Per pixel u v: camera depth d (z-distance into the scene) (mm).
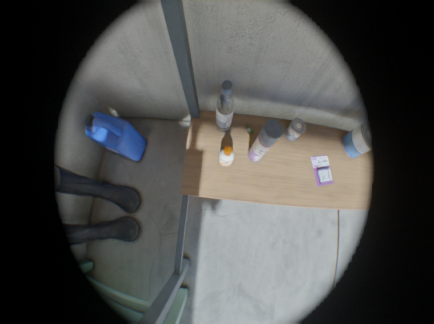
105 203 736
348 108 546
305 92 528
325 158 566
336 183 542
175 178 763
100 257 671
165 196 742
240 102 644
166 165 779
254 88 556
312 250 668
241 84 546
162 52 446
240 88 566
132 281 647
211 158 574
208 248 684
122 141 601
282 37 358
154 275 656
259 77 503
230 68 485
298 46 371
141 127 834
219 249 682
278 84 518
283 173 556
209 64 479
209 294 635
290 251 672
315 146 579
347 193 531
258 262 665
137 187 755
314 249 669
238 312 613
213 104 678
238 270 658
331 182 543
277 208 720
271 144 408
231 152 447
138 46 425
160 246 687
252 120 608
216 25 356
